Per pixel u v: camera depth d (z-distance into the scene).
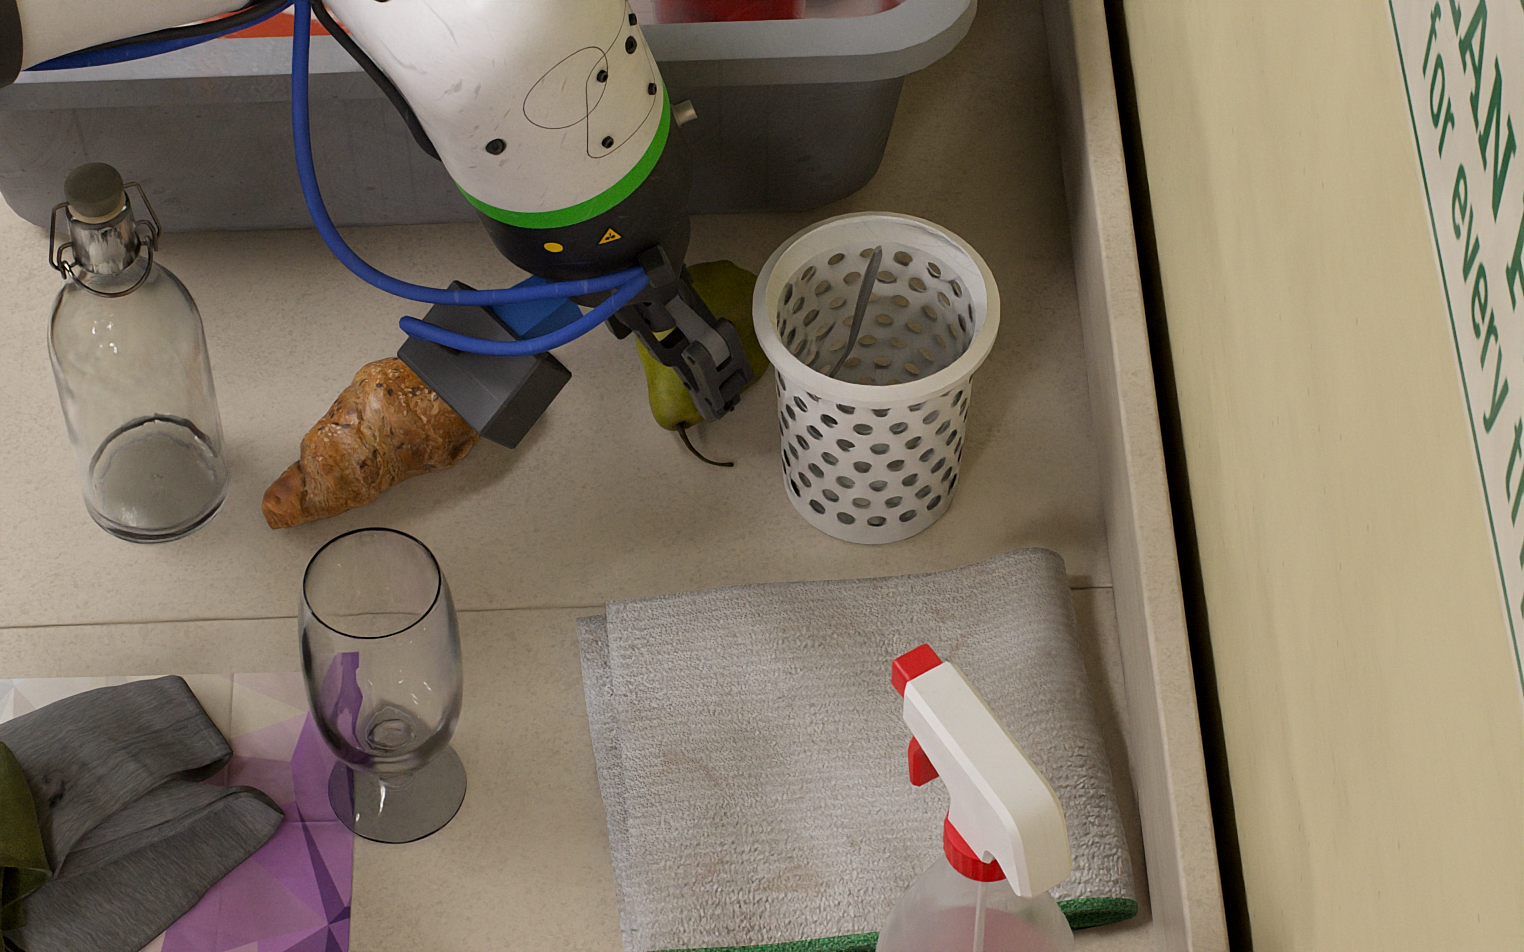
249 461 1.922
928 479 1.854
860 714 1.816
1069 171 1.998
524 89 1.618
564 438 1.930
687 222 1.808
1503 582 1.107
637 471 1.917
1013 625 1.830
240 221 1.986
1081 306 1.964
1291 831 1.541
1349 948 1.416
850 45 1.847
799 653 1.833
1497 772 1.148
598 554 1.887
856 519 1.869
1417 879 1.280
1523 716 1.088
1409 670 1.280
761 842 1.773
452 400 1.799
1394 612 1.303
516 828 1.793
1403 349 1.270
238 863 1.780
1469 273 1.139
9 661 1.851
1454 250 1.159
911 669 1.497
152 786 1.777
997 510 1.902
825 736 1.808
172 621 1.867
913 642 1.836
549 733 1.825
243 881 1.776
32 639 1.858
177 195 1.963
